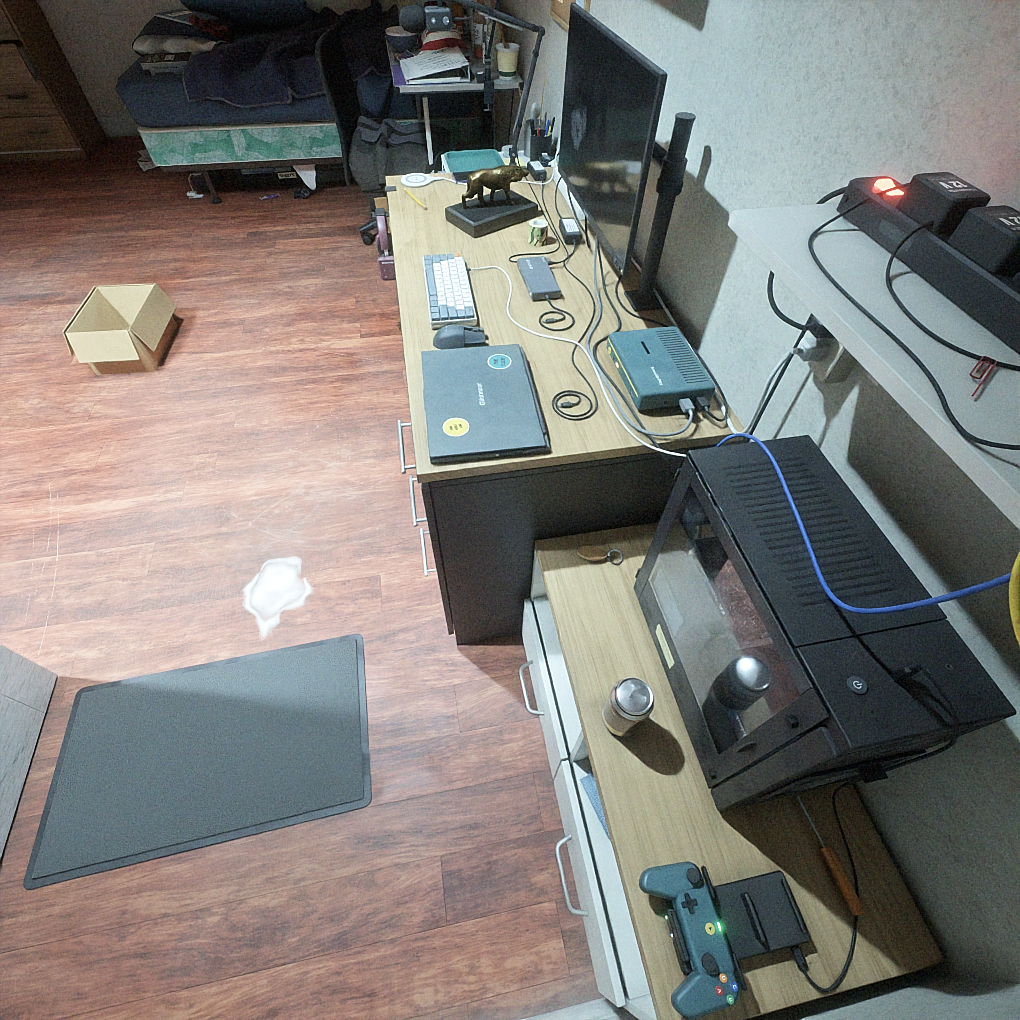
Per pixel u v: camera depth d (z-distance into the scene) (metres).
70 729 1.335
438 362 1.066
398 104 2.915
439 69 2.142
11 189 3.290
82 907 1.119
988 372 0.421
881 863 0.772
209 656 1.461
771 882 0.736
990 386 0.416
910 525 0.684
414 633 1.513
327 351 2.322
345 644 1.482
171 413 2.062
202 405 2.093
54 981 1.047
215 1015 1.020
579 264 1.358
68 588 1.584
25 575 1.609
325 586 1.602
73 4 3.335
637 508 1.118
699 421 1.000
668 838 0.787
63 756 1.296
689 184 1.091
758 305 0.926
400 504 1.801
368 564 1.652
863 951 0.710
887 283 0.506
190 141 2.883
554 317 1.207
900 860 0.780
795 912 0.712
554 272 1.332
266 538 1.706
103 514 1.755
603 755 0.856
